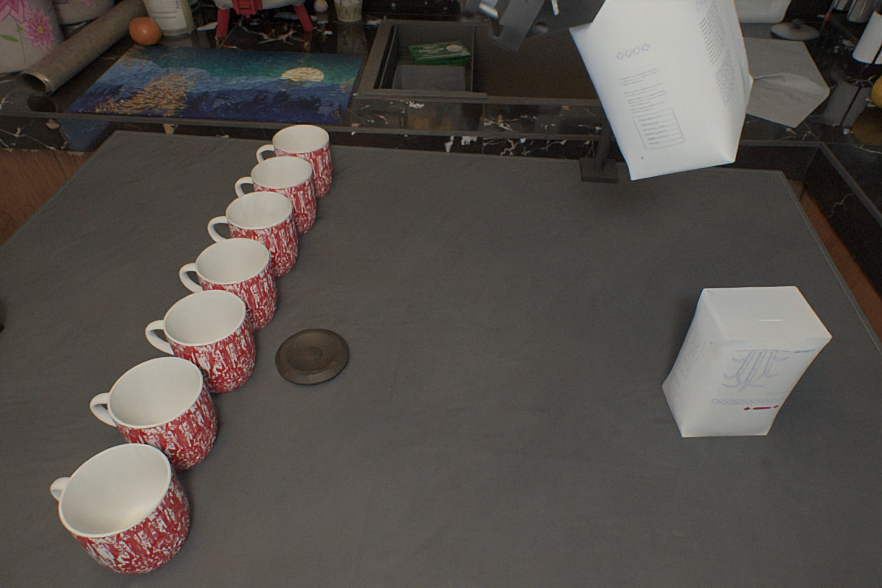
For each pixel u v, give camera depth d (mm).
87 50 1292
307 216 888
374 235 913
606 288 833
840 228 1041
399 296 817
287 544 572
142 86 1245
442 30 1512
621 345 758
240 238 754
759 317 576
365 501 604
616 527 588
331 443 651
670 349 754
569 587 547
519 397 698
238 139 1112
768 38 1465
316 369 701
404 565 559
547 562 563
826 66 1350
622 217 952
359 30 1487
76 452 642
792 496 615
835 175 1062
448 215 952
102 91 1225
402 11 1584
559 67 1566
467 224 935
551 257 880
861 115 1188
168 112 1168
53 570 555
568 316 793
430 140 1146
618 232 924
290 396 695
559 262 872
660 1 338
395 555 566
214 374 660
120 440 652
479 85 1609
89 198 972
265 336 762
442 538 578
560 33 1509
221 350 642
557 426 670
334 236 910
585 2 338
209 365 649
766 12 1526
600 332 773
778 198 993
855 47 1424
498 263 869
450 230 924
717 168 1057
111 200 969
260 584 546
